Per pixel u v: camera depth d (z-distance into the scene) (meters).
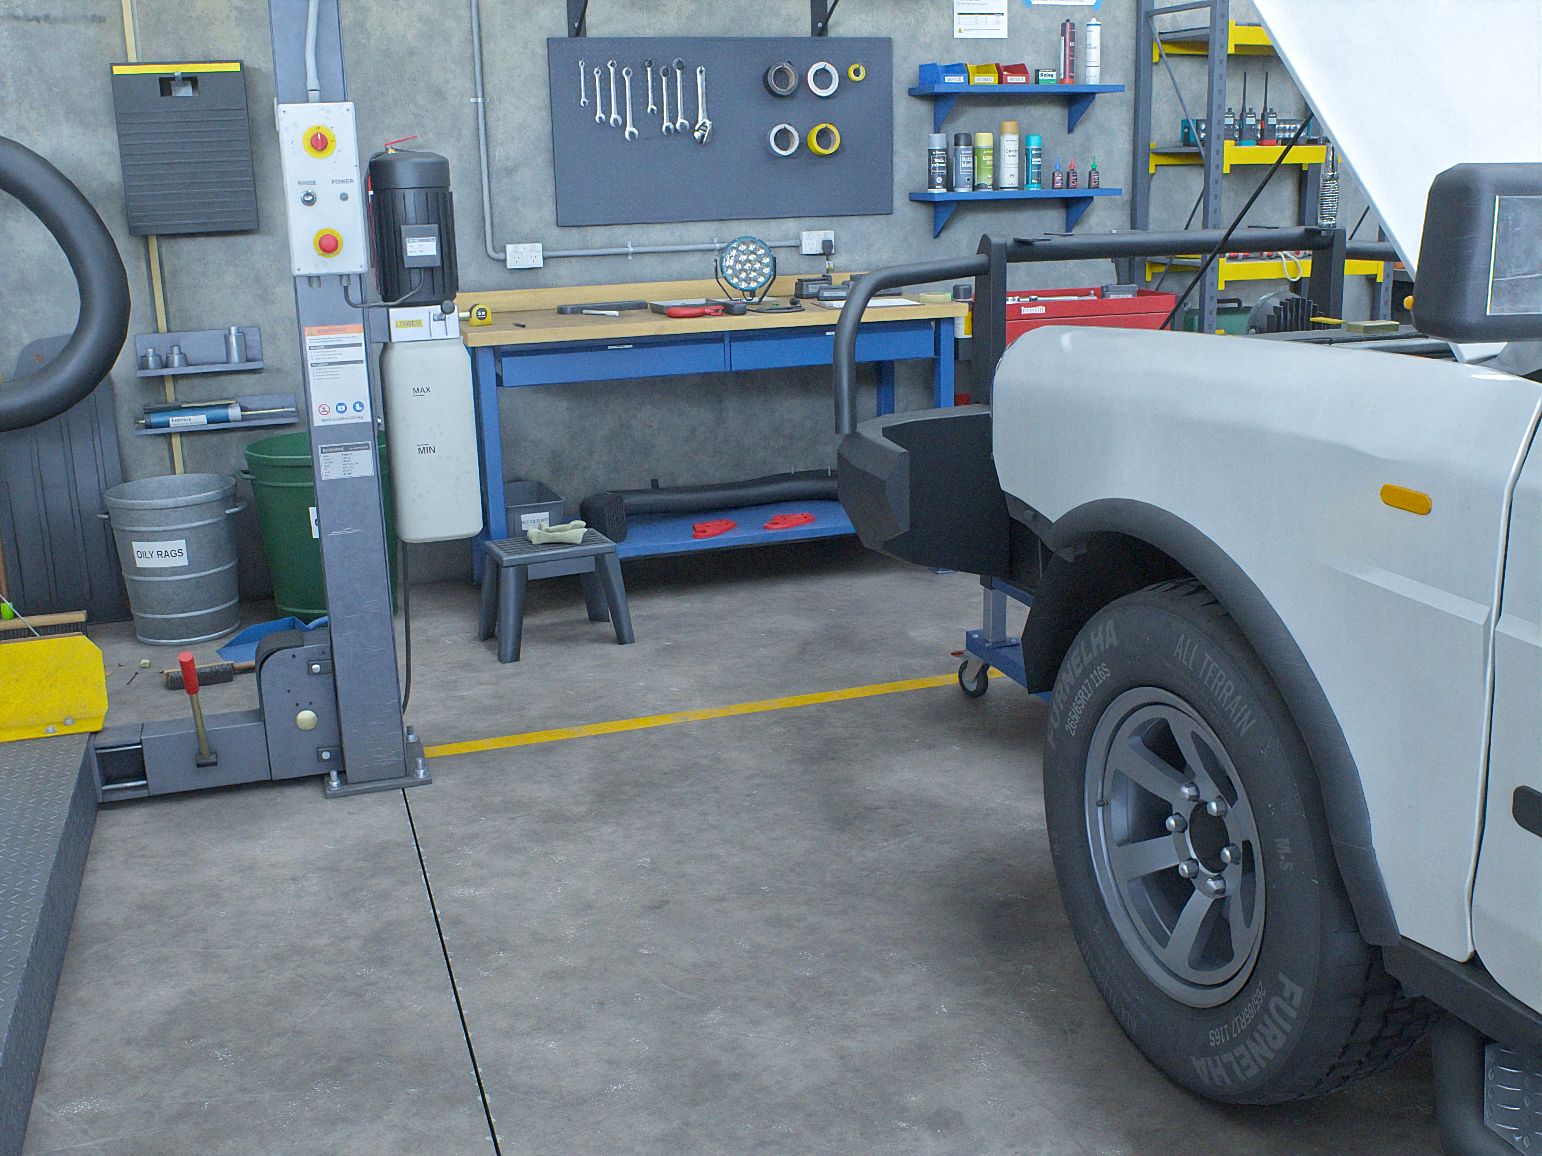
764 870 2.956
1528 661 1.419
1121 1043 2.338
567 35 4.797
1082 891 2.389
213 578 4.469
